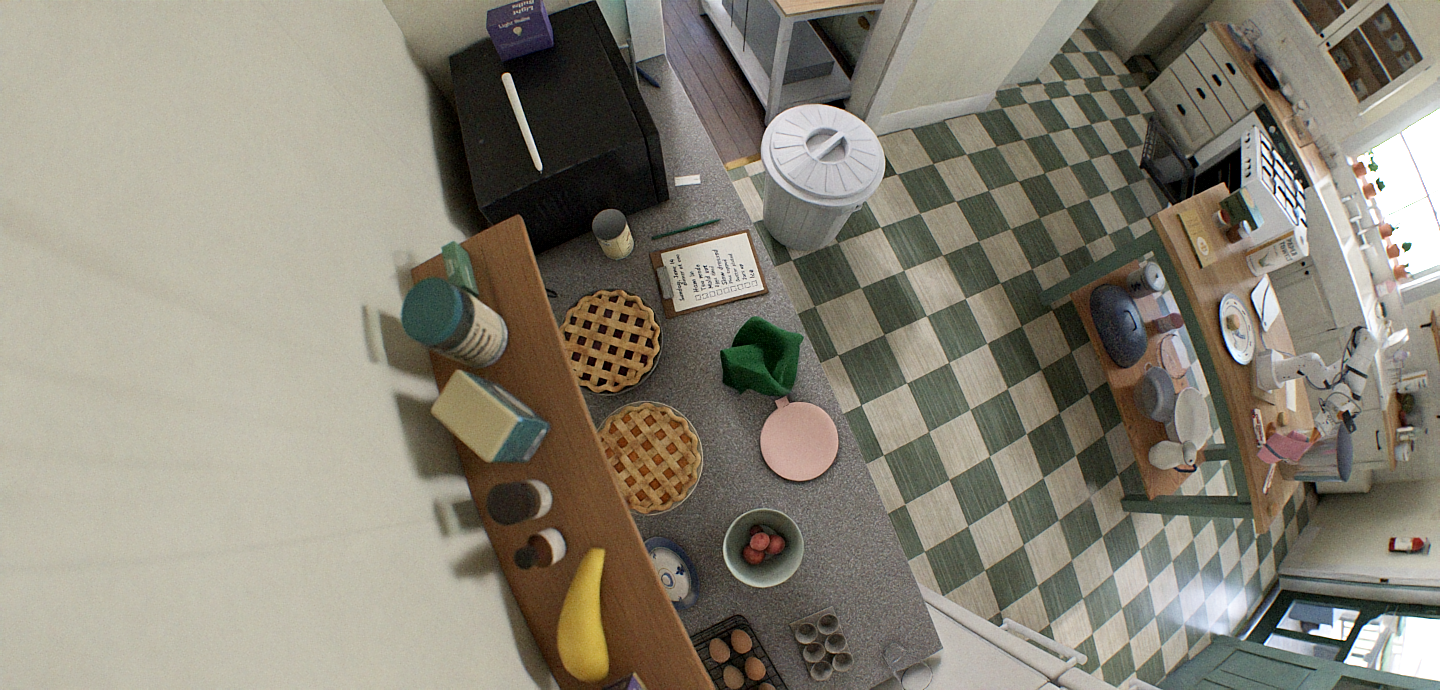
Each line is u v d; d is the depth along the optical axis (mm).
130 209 142
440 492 503
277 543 234
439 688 333
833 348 2089
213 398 212
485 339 541
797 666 1020
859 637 1039
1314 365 985
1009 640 984
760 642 924
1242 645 1724
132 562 108
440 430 563
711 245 1163
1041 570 1985
